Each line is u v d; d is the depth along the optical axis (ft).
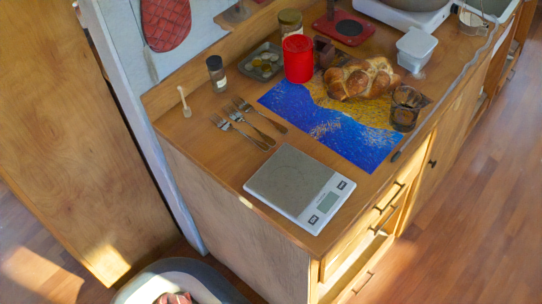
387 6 4.301
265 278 4.648
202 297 5.364
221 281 5.457
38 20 3.087
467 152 6.746
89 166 4.344
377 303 5.477
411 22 4.166
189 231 5.630
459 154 6.743
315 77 4.103
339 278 5.357
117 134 4.422
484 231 5.861
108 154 4.468
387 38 4.370
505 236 5.748
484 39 4.259
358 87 3.717
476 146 6.794
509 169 6.434
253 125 3.832
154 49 3.528
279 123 3.815
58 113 3.720
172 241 6.268
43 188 4.002
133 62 3.495
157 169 4.636
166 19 3.396
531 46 8.192
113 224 5.094
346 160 3.508
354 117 3.762
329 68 4.162
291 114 3.858
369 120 3.724
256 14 3.863
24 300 5.934
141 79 3.660
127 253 5.600
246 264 4.855
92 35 3.364
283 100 3.970
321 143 3.638
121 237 5.336
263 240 3.760
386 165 3.435
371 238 5.637
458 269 5.579
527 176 6.300
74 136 3.999
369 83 3.785
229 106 3.999
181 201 5.056
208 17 3.846
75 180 4.287
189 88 4.111
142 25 3.314
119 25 3.189
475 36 4.298
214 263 6.113
